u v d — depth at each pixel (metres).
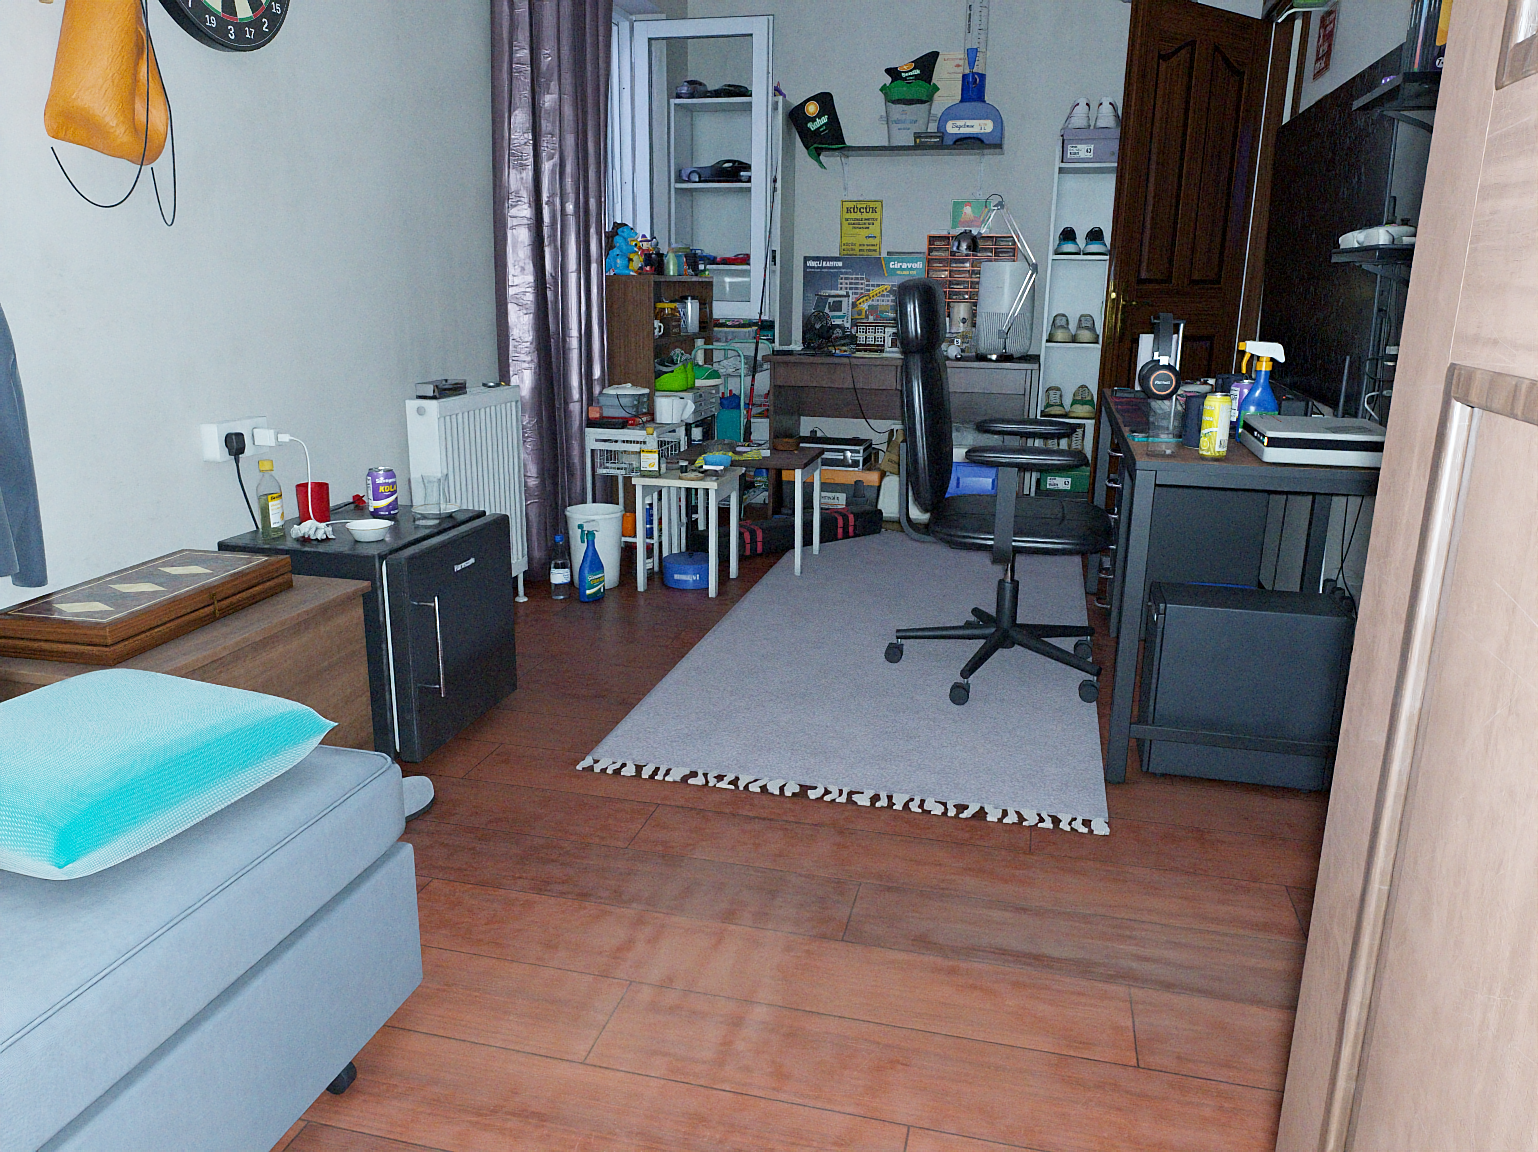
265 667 1.985
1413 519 0.535
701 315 4.910
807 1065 1.538
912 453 2.766
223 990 1.225
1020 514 2.859
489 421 3.317
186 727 1.297
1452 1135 0.439
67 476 2.052
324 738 2.169
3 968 1.032
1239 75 4.477
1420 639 0.520
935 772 2.444
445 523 2.553
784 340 5.255
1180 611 2.342
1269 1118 1.452
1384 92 2.052
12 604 1.961
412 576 2.285
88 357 2.078
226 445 2.385
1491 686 0.435
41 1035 0.988
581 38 3.845
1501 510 0.438
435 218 3.203
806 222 5.267
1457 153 0.513
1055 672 3.079
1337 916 0.609
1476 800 0.441
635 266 4.476
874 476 4.976
